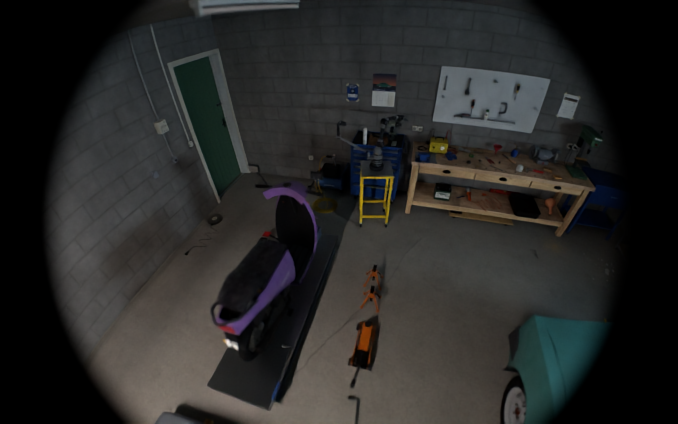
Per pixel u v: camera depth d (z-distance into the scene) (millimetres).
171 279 3002
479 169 3013
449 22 2601
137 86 2443
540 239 3289
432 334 2422
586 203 2973
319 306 2699
